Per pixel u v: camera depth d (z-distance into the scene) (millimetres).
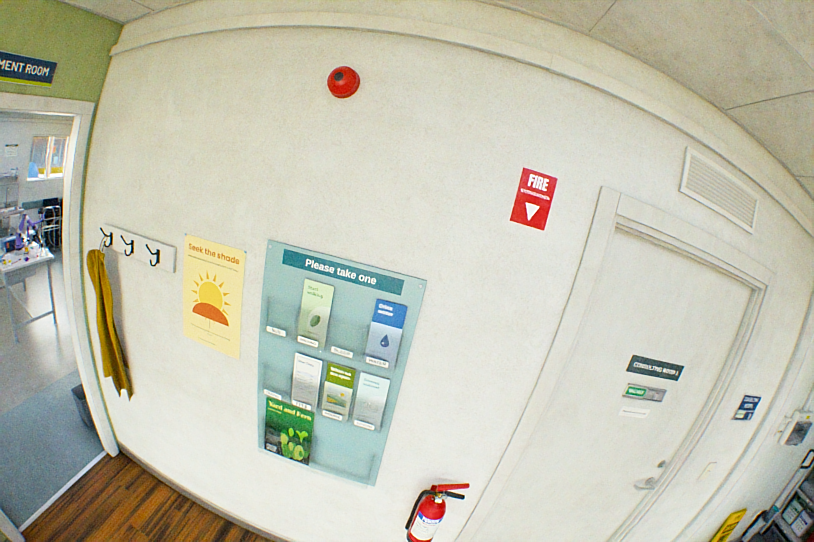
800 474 1082
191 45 820
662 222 832
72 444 1128
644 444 1096
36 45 351
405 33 773
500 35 768
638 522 1140
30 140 2274
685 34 498
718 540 1157
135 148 925
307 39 808
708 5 342
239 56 829
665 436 1082
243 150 903
